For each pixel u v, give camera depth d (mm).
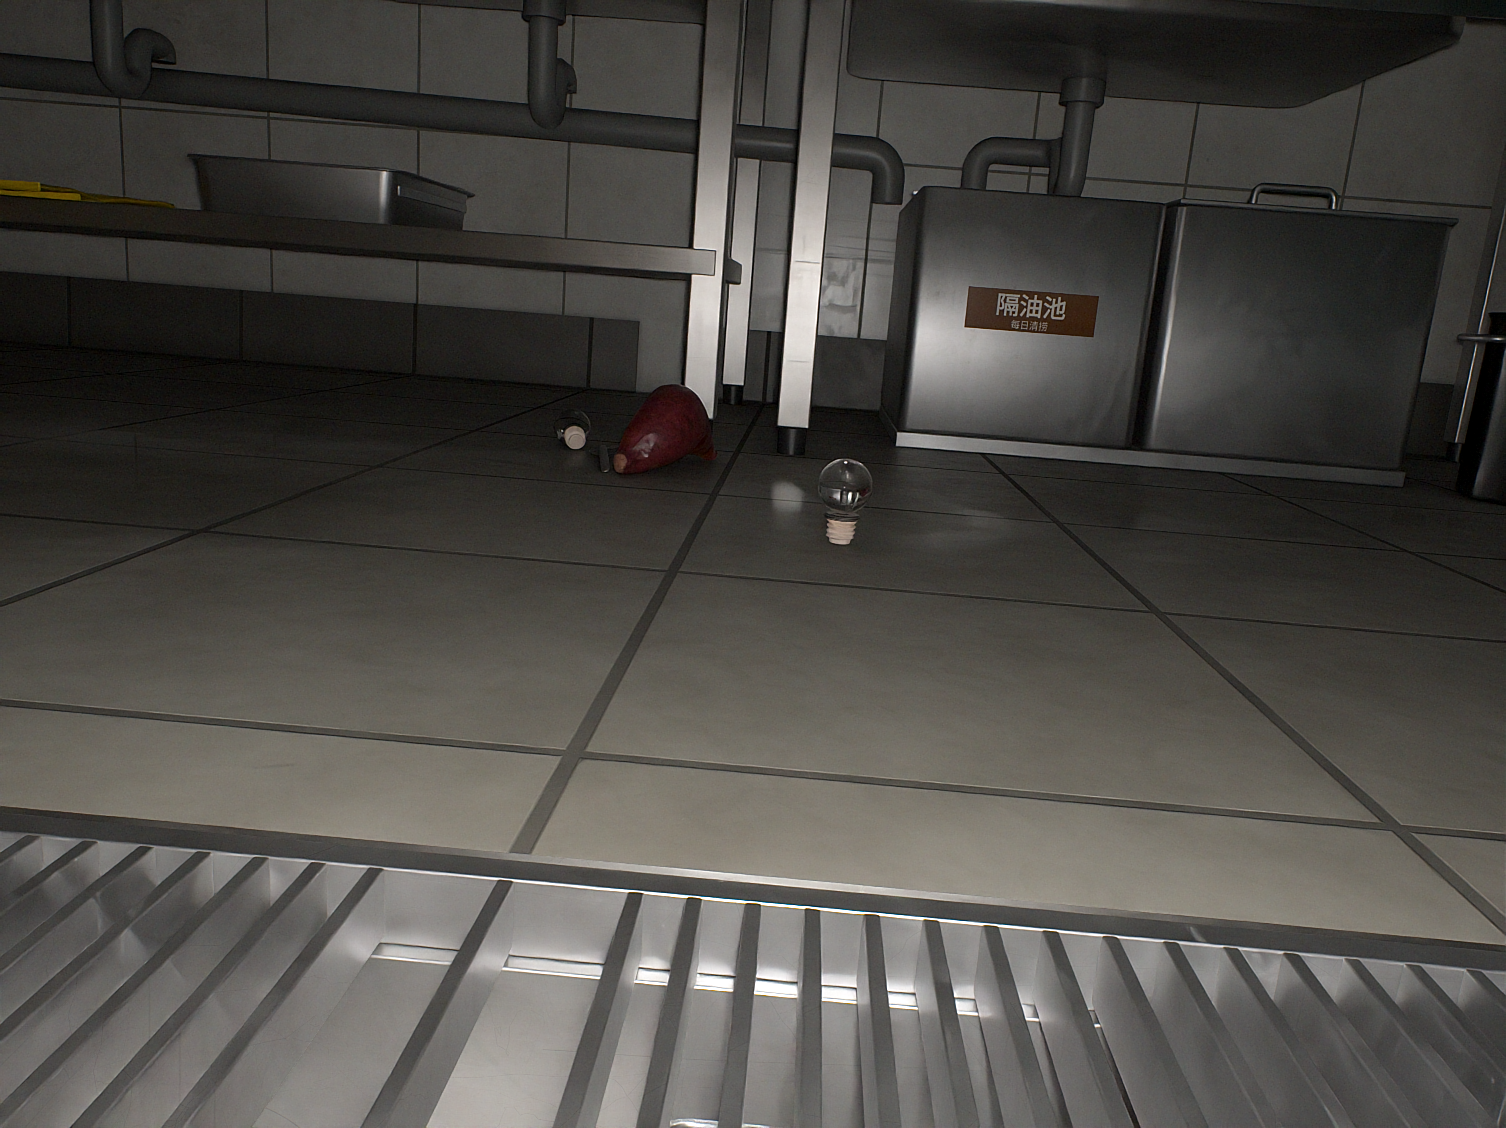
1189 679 576
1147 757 466
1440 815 431
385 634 549
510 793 388
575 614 607
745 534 848
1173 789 436
